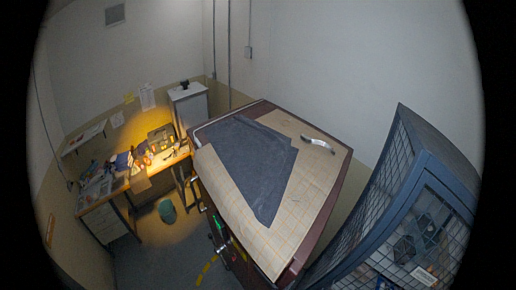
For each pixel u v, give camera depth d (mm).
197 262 1356
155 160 1366
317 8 628
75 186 625
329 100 748
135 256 1124
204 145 650
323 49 687
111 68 979
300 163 585
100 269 550
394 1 298
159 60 1444
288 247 325
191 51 1731
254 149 642
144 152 1418
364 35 487
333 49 642
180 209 1890
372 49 477
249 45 1127
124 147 1360
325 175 530
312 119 873
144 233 1427
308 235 351
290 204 434
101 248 761
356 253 336
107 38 819
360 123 628
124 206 1277
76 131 711
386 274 250
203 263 1362
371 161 610
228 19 1210
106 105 1038
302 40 769
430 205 275
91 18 549
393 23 345
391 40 382
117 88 1112
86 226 602
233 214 420
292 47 837
